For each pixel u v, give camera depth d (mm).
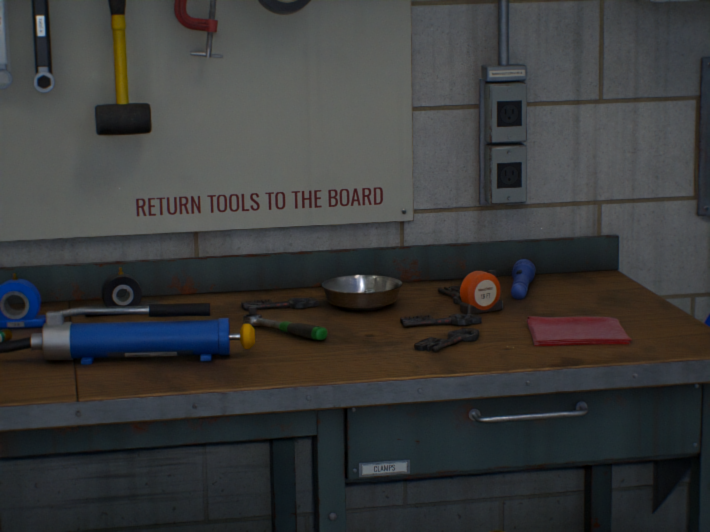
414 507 3491
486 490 3511
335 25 3249
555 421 2796
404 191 3338
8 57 3154
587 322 2986
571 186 3412
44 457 3333
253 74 3240
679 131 3429
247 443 3400
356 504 3467
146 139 3229
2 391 2652
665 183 3446
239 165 3271
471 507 3513
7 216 3212
